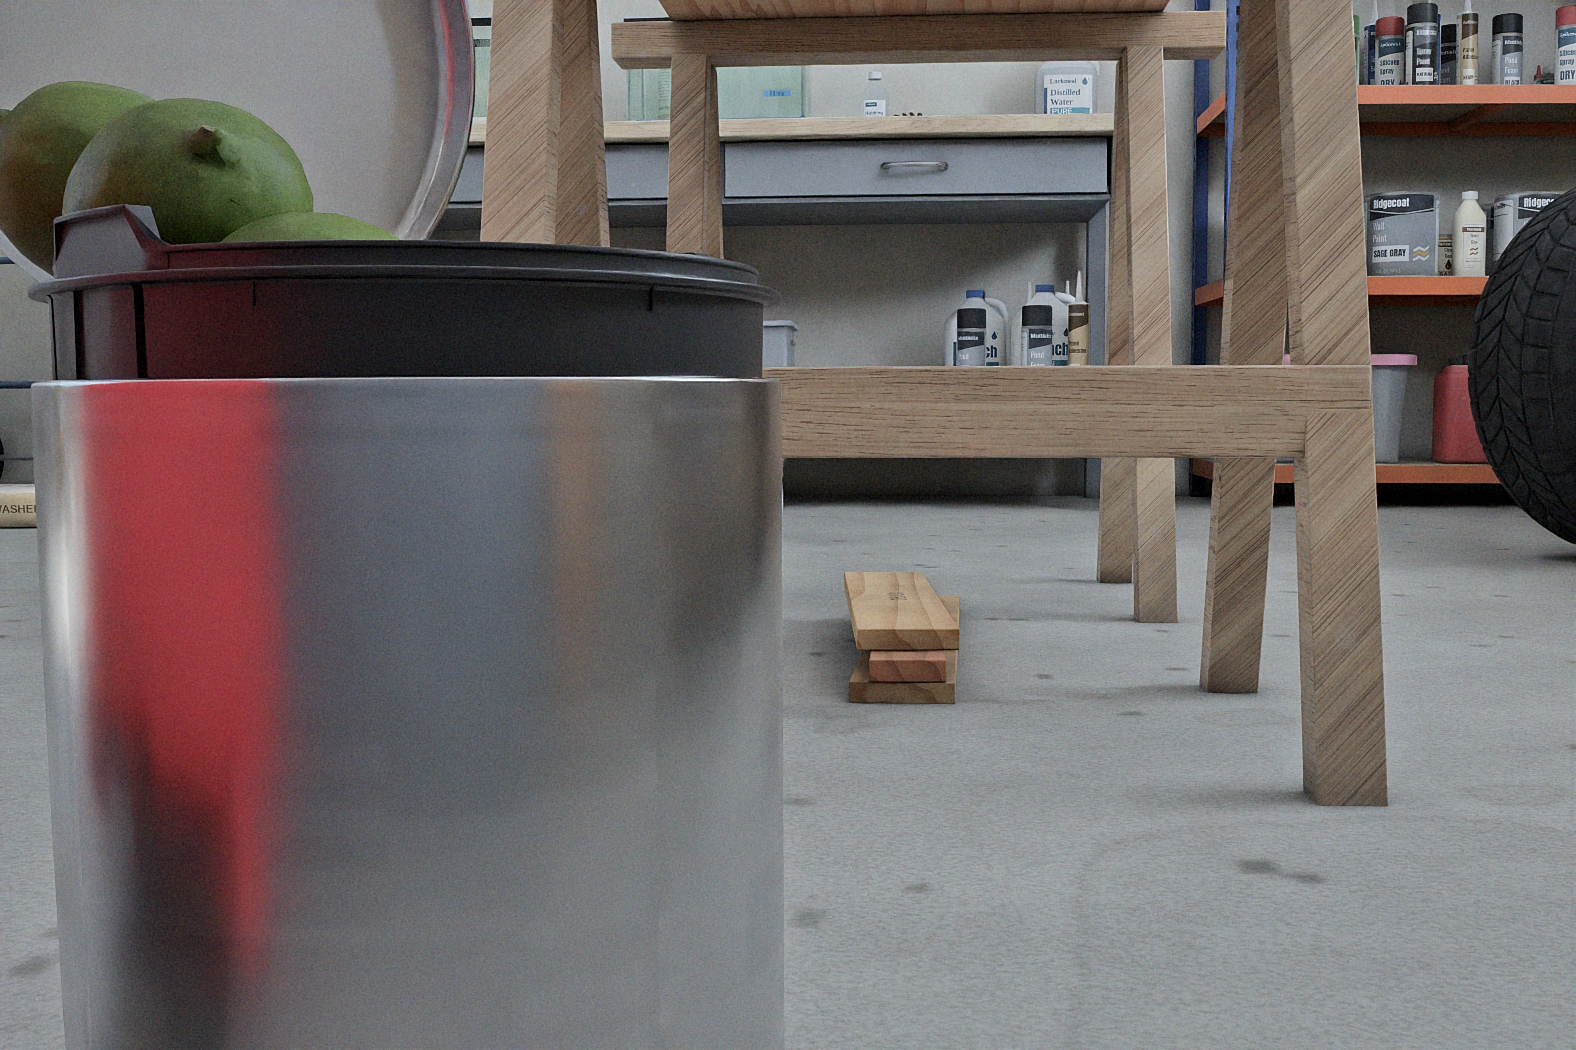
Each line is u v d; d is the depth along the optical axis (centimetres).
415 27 58.5
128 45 50.6
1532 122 385.9
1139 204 184.1
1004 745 115.3
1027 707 129.3
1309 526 100.2
